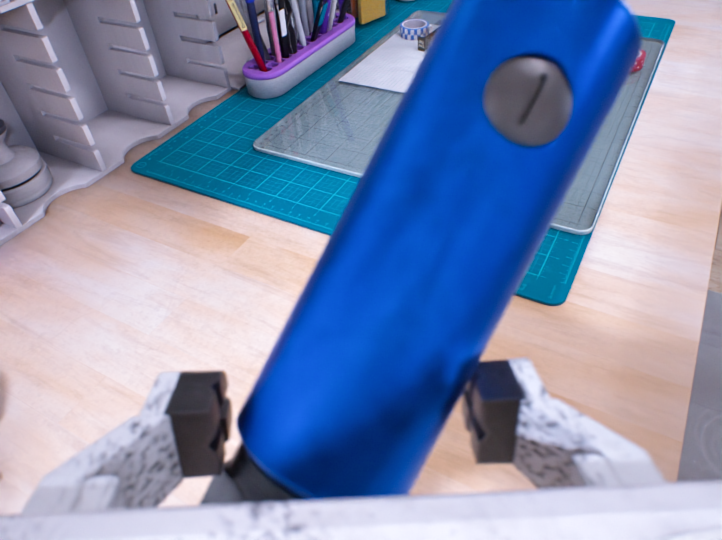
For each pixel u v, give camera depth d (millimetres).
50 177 565
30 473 341
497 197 105
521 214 108
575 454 105
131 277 465
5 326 433
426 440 113
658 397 351
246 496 113
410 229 106
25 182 537
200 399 117
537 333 395
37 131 594
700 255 441
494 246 107
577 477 96
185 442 116
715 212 478
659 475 94
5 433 363
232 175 563
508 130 105
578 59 105
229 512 80
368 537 75
